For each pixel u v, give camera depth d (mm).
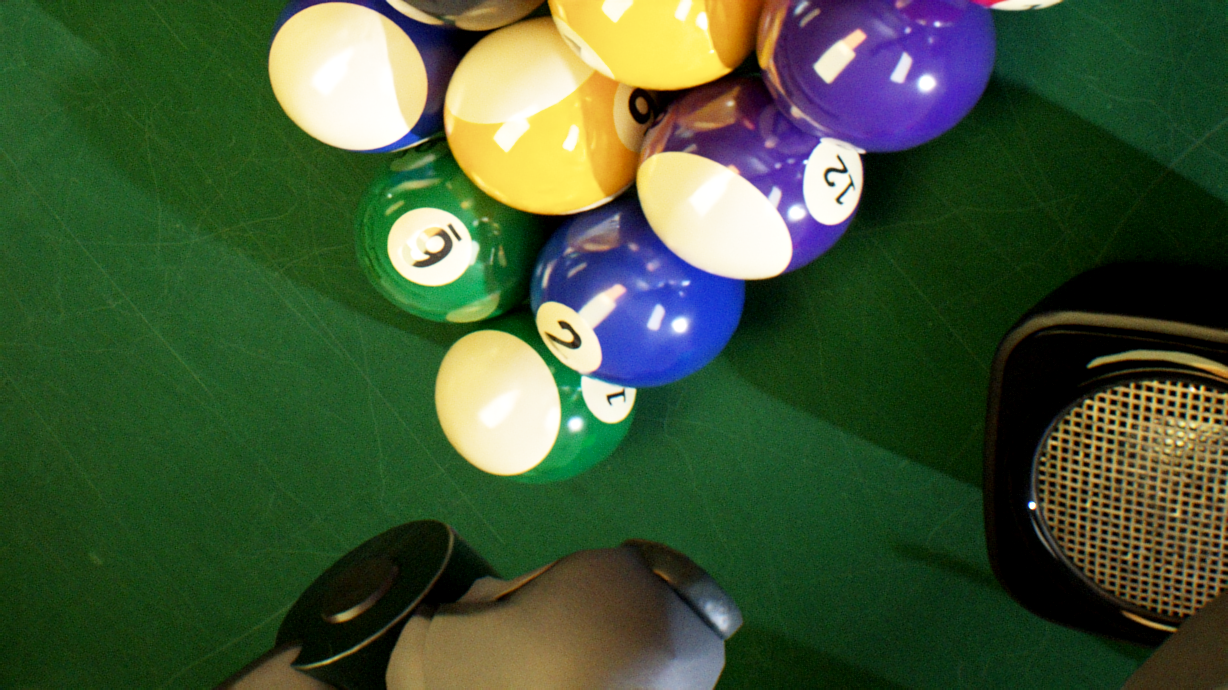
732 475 653
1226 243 527
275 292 738
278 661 142
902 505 619
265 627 817
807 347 618
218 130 723
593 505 691
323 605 145
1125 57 525
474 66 589
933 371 595
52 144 775
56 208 788
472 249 611
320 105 611
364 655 138
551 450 620
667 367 588
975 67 512
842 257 599
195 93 723
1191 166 525
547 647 126
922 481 611
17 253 812
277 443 769
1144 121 529
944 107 512
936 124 516
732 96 555
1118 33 524
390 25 606
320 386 744
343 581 146
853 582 641
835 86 511
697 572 130
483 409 622
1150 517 521
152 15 720
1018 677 617
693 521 669
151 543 837
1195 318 501
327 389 742
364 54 604
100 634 885
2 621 926
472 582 141
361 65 604
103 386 814
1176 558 521
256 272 740
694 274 583
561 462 624
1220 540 511
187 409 790
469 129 585
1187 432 507
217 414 782
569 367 604
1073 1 529
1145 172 534
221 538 810
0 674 947
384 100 606
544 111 573
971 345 584
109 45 738
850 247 596
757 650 674
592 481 687
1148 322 506
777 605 662
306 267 724
